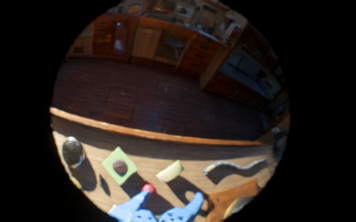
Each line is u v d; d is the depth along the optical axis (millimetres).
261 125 2095
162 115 1404
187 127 1422
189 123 1465
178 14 1420
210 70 1730
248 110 2177
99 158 204
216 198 206
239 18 973
